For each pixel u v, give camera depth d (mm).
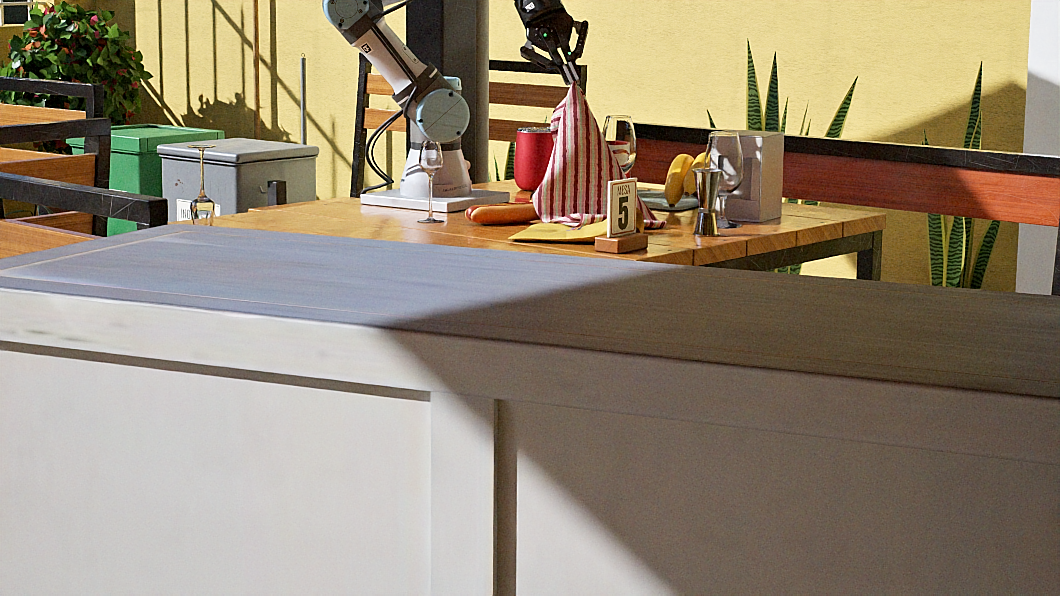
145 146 5874
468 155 4147
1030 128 4791
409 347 1636
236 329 1709
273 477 1727
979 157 3692
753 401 1509
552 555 1617
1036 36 4747
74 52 7209
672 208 3383
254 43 7303
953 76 5461
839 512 1501
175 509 1780
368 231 3092
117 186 5974
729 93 5971
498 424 1619
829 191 3924
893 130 5609
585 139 3180
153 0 7745
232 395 1732
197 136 6022
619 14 6212
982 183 3703
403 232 3084
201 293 1797
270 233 2179
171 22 7689
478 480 1627
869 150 3849
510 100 5257
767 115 5274
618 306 1751
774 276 1922
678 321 1683
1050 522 1431
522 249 2920
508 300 1776
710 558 1555
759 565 1537
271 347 1696
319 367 1678
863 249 3329
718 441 1535
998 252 5439
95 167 3369
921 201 3789
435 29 4049
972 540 1459
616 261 2005
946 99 5484
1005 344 1597
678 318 1697
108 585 1829
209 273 1908
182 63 7677
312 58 7181
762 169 3221
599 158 3184
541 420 1601
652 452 1562
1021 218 3652
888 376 1471
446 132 3252
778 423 1503
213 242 2109
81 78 7249
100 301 1770
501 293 1812
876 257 3364
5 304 1819
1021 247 4852
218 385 1737
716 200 3074
